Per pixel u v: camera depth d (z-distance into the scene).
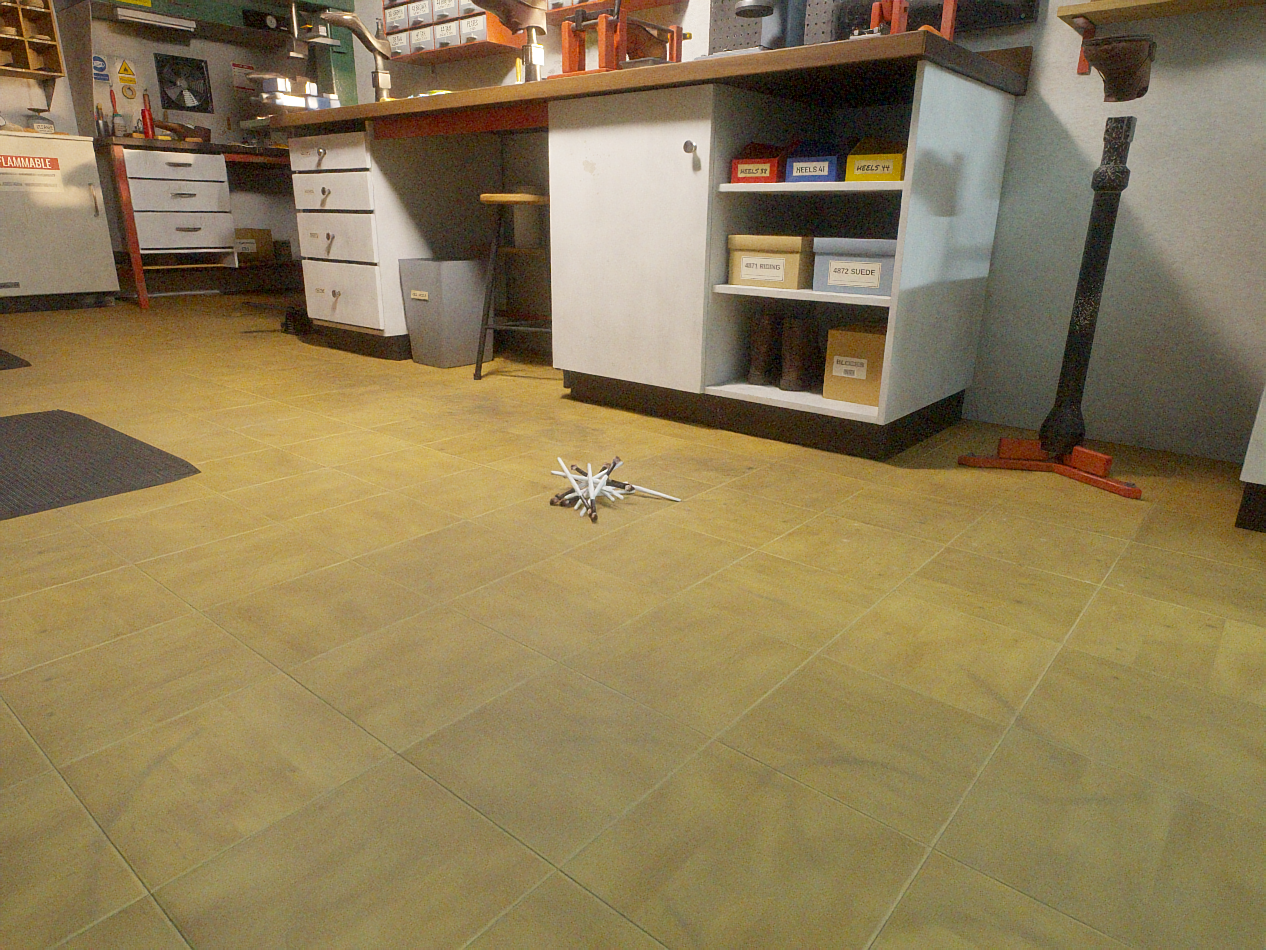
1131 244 1.934
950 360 2.049
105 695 0.935
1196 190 1.831
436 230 3.046
